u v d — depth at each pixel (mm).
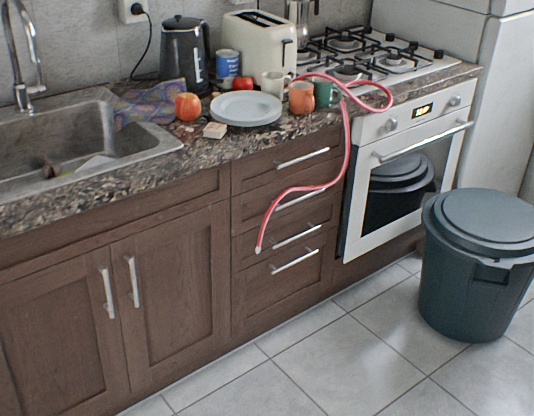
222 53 1893
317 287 2216
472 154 2396
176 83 1796
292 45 1888
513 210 2144
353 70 2001
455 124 2217
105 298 1581
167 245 1646
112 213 1478
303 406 1991
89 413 1749
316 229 1965
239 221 1775
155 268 1657
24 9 1448
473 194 2230
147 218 1546
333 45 2286
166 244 1642
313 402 2006
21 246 1359
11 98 1771
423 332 2294
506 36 2147
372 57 2193
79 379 1670
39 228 1358
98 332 1622
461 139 2297
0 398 1514
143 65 1997
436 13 2274
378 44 2276
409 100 1979
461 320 2183
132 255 1571
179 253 1689
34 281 1416
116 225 1503
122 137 1800
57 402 1657
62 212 1330
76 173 1443
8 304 1400
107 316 1616
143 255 1607
